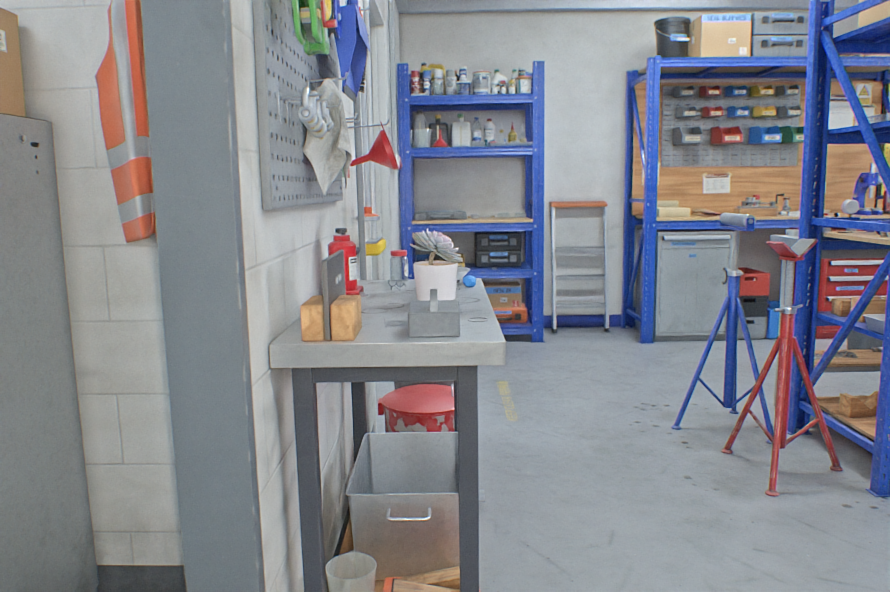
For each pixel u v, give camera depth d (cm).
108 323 180.6
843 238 280.5
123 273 178.6
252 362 117.8
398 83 479.3
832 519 230.1
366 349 127.7
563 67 527.6
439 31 524.4
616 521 233.1
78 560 181.4
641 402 361.2
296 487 149.8
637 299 542.0
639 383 396.0
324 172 158.6
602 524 231.3
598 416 340.6
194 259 109.0
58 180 175.1
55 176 174.1
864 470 268.7
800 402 307.3
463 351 127.6
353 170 251.8
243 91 114.5
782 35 472.2
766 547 213.5
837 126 524.1
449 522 168.3
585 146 536.5
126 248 177.6
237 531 115.9
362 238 230.1
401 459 209.1
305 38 128.4
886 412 241.4
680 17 475.0
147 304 179.7
